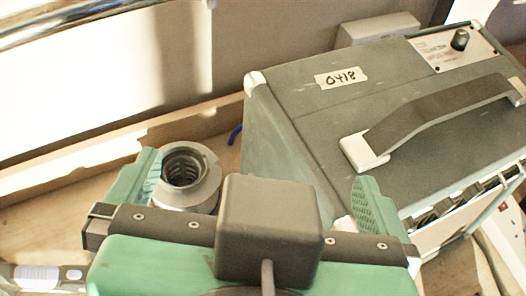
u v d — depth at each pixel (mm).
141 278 131
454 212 463
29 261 578
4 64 476
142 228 156
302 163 354
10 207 623
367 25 709
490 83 379
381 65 425
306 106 386
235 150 720
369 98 398
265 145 413
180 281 133
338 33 719
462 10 823
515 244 623
